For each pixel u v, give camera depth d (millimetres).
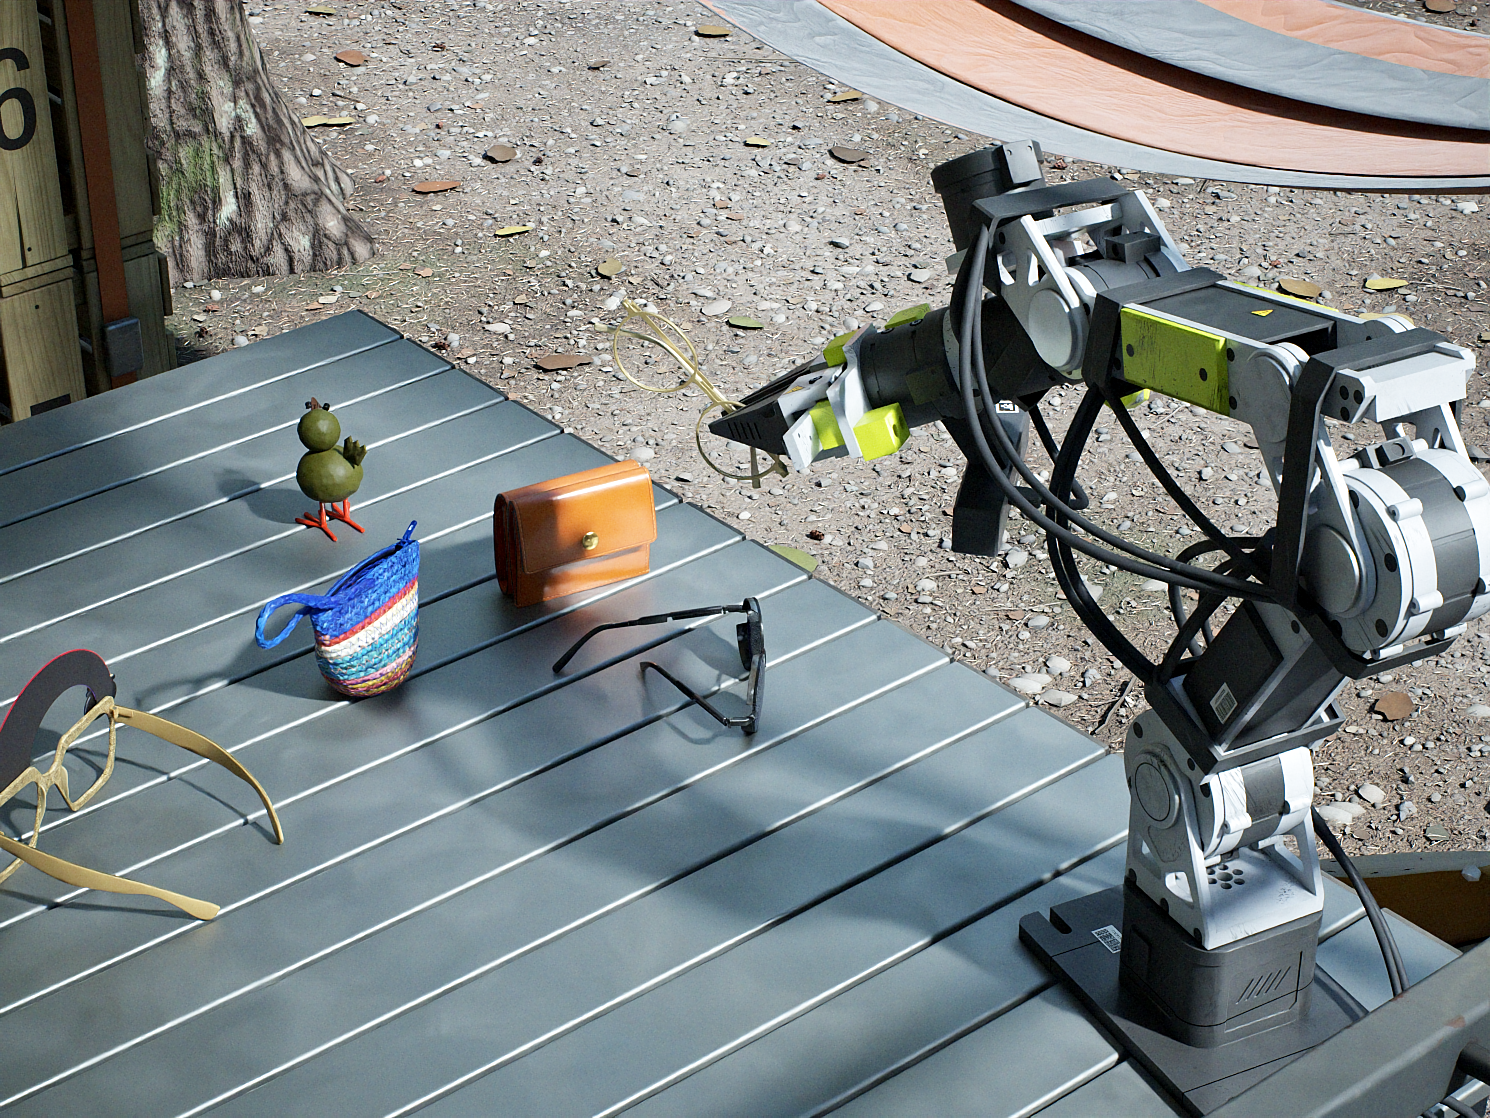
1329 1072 841
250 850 1782
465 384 2313
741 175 4526
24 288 2625
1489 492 1379
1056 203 1584
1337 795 3098
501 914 1727
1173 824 1566
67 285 2651
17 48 2528
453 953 1695
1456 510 1368
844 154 4585
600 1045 1625
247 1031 1636
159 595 2040
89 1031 1637
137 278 2696
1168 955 1597
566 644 1982
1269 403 1394
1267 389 1393
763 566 2070
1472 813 3072
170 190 4138
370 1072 1606
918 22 2792
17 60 2532
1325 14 2689
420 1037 1631
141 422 2261
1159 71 2694
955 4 2826
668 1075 1603
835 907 1731
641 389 3911
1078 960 1671
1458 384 1368
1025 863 1768
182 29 4072
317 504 2149
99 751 1875
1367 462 1386
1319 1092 834
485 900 1739
